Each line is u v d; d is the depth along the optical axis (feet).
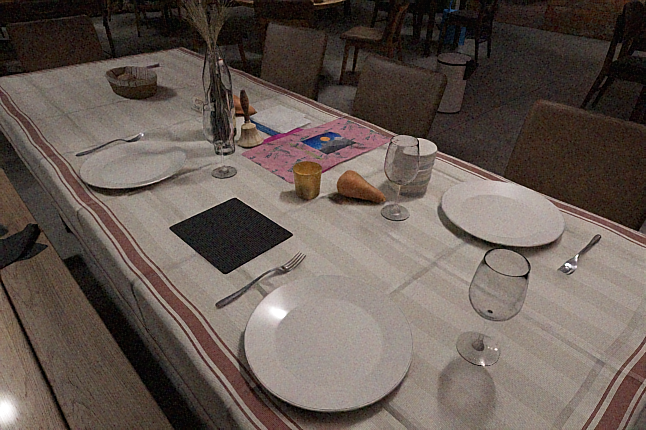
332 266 2.778
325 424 1.908
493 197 3.452
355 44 12.812
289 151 4.101
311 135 4.409
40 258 4.300
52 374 3.217
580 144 4.369
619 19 10.180
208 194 3.479
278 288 2.501
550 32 20.491
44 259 4.289
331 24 21.368
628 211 4.120
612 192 4.211
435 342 2.288
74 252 6.664
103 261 3.183
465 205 3.349
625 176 4.125
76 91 5.471
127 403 3.033
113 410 2.989
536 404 2.001
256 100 5.287
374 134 4.472
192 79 5.937
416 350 2.244
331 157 4.010
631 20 10.473
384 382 2.019
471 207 3.327
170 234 3.034
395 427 1.901
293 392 1.973
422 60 16.086
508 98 12.745
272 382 2.007
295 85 7.716
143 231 3.059
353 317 2.391
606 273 2.757
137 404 3.028
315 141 4.293
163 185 3.587
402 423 1.917
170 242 2.960
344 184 3.325
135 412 2.979
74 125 4.585
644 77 10.158
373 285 2.638
